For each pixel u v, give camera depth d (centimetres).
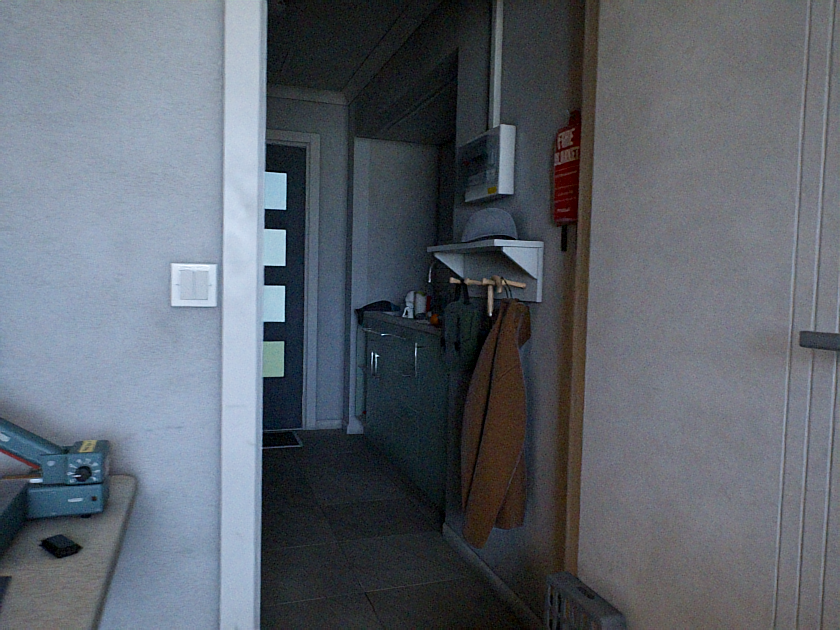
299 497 325.5
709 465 118.6
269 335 458.0
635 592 138.4
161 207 123.7
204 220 126.5
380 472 370.6
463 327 239.5
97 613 73.8
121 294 122.4
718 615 116.3
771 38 106.2
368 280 456.7
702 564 120.1
